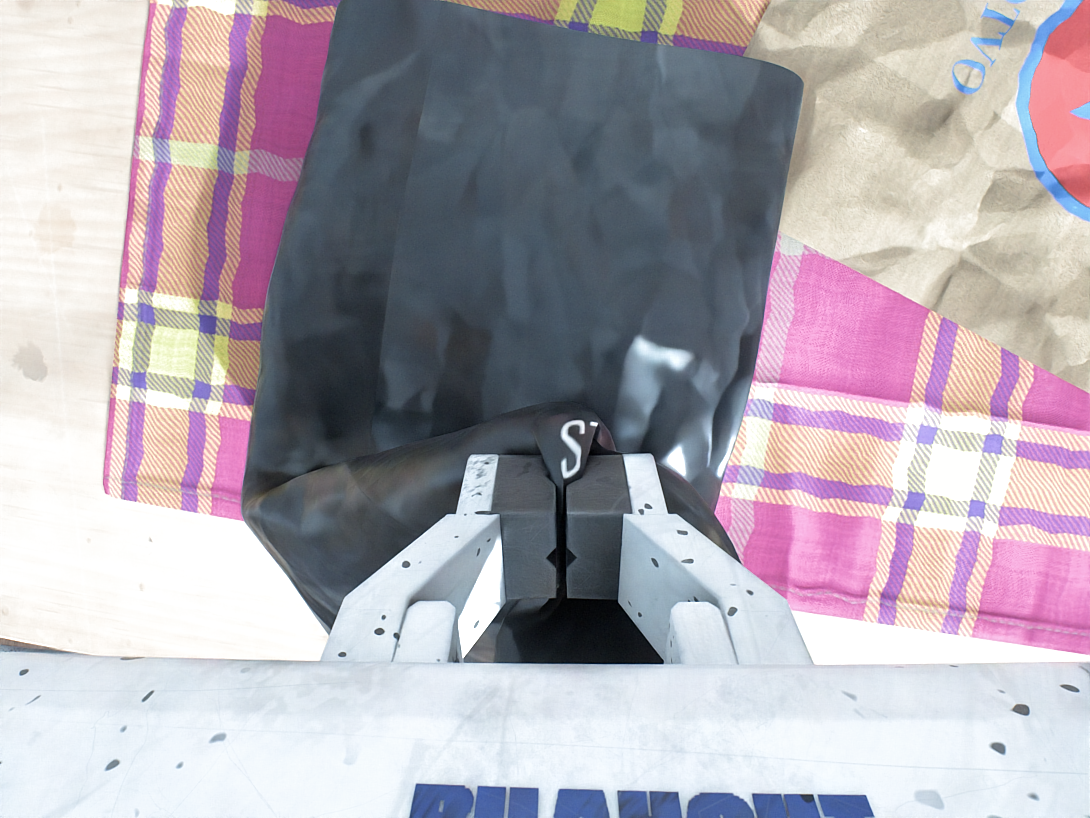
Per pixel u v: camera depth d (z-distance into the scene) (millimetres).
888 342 173
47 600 192
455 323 161
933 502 177
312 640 189
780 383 175
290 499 134
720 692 50
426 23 154
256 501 142
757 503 179
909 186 168
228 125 175
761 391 176
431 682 52
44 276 183
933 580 178
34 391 186
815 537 179
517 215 157
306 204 156
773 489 178
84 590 191
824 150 168
